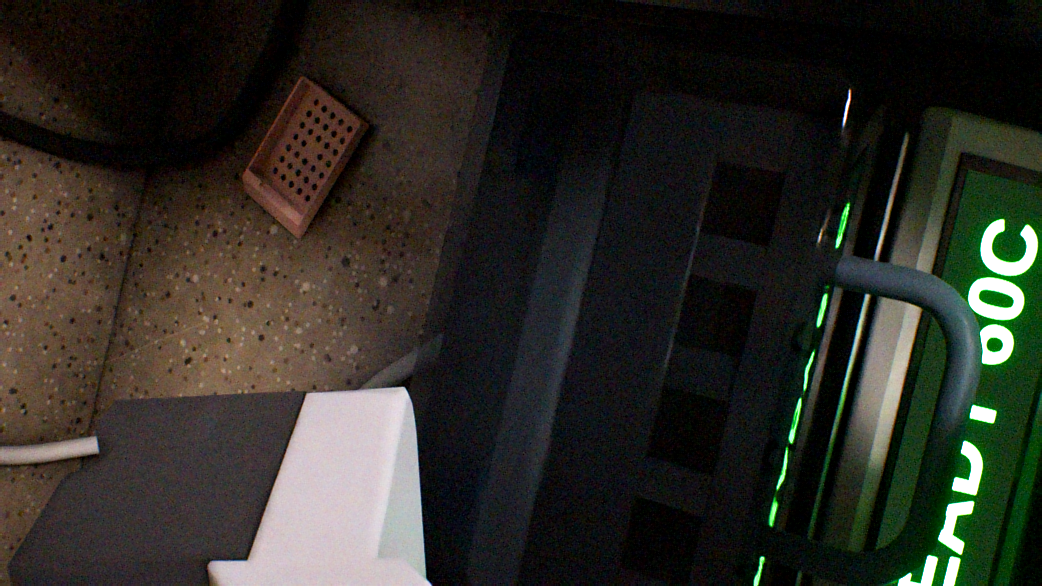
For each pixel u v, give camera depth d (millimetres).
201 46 429
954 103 315
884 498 252
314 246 401
